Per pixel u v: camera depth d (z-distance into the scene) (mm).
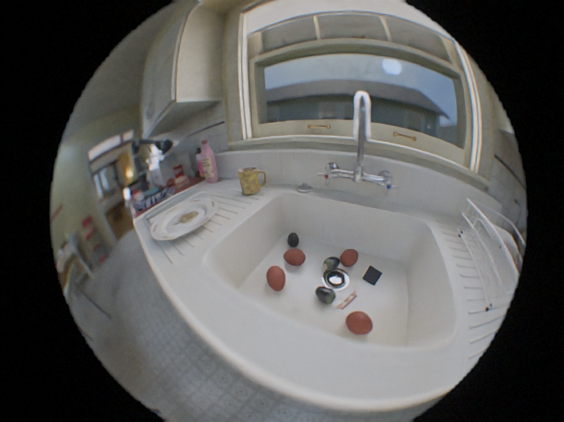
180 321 766
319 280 421
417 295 258
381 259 458
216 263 319
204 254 286
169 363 403
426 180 350
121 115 1001
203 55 370
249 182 519
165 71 321
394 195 441
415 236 369
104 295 551
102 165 2244
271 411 270
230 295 205
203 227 376
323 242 569
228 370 516
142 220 434
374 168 437
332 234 539
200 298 194
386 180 386
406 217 376
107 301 521
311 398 66
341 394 68
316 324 300
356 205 450
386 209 411
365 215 447
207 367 497
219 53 438
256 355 125
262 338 147
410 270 357
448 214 336
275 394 395
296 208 567
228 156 723
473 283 106
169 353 482
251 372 98
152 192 734
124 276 963
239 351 127
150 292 920
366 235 473
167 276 222
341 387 77
